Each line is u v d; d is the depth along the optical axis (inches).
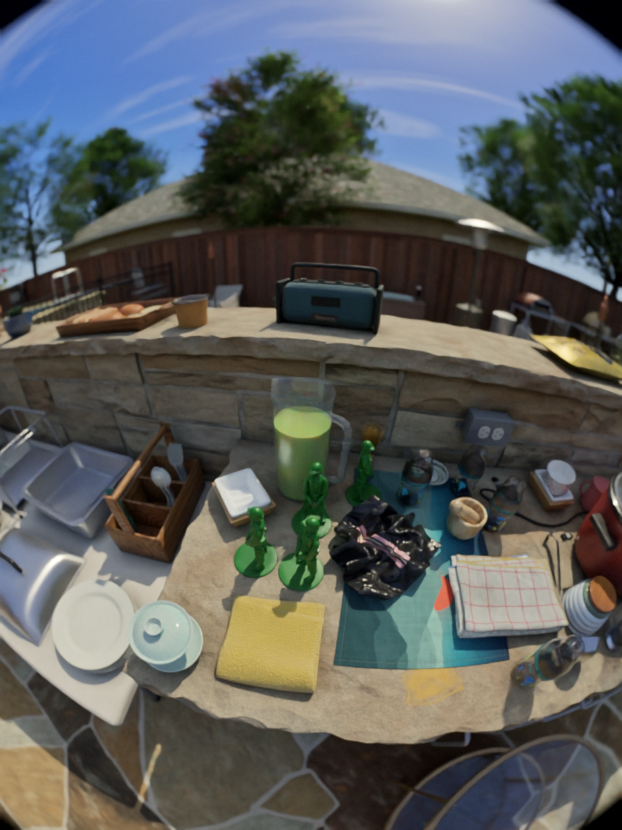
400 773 21.50
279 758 25.36
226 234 204.15
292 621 15.77
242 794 19.21
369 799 18.10
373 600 17.21
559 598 14.05
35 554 20.95
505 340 28.66
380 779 21.13
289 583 18.36
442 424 26.65
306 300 26.27
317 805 17.88
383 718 10.62
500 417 23.66
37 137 184.79
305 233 196.22
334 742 27.70
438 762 21.78
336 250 200.14
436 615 15.80
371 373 25.28
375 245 192.40
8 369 35.11
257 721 10.76
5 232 258.04
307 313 26.93
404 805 13.95
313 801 18.57
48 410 37.55
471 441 24.84
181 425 33.02
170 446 30.23
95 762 17.62
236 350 26.02
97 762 17.78
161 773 19.97
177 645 12.03
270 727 10.42
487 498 24.06
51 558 21.58
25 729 16.30
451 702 10.70
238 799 18.30
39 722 19.32
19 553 20.30
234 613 16.07
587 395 20.56
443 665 12.81
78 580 22.74
